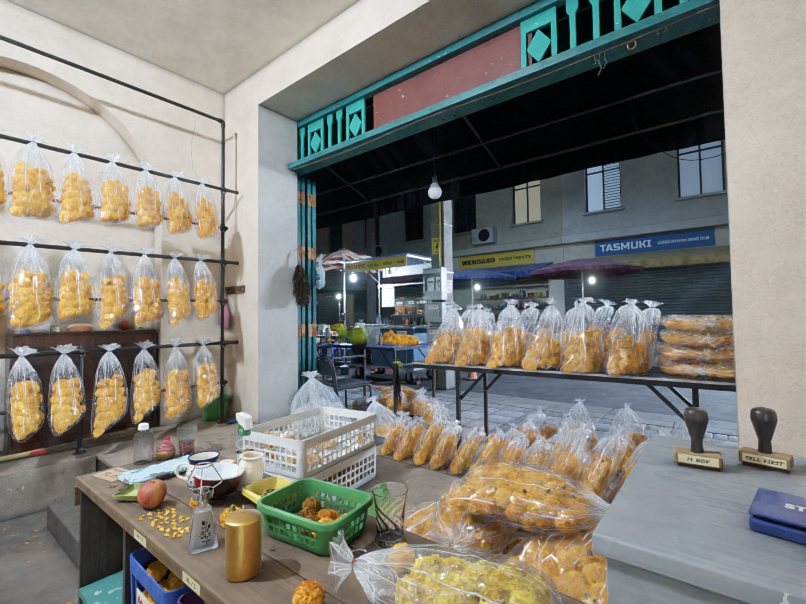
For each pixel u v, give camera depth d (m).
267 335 3.271
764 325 1.338
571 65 2.084
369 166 4.248
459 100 2.416
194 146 3.402
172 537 0.928
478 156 3.800
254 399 3.215
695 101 2.822
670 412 4.340
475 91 2.350
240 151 3.427
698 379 1.975
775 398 1.317
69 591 1.580
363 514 0.937
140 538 0.957
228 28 2.793
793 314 1.295
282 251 3.408
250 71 3.280
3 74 2.624
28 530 2.048
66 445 2.560
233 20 2.719
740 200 1.383
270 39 2.908
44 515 2.205
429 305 5.893
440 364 2.784
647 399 5.021
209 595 0.750
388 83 2.917
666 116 2.984
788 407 1.298
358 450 1.941
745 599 0.287
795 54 1.305
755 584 0.284
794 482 0.449
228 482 1.085
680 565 0.311
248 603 0.713
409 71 2.788
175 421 3.215
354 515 0.888
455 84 2.616
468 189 4.101
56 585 1.617
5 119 2.624
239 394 3.356
